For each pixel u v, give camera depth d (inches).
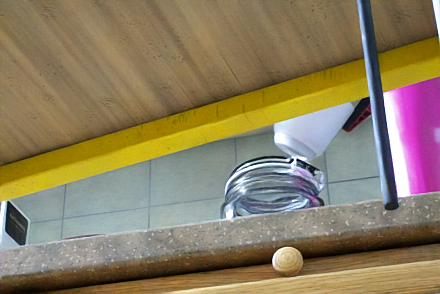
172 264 40.39
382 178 10.52
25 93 33.13
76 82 32.77
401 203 39.49
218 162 72.62
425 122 42.58
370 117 72.14
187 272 40.87
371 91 11.17
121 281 41.29
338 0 30.24
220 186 71.42
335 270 39.31
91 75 32.53
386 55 31.71
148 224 70.78
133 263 40.40
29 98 33.32
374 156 70.35
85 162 34.47
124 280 41.24
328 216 39.79
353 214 39.63
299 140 51.10
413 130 42.45
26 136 34.81
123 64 32.17
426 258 38.86
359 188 69.12
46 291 41.75
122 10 30.38
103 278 41.09
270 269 39.88
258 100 32.80
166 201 71.58
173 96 33.38
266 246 39.66
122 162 34.51
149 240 40.77
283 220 40.08
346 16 30.75
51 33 31.07
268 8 30.43
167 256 40.21
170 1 30.14
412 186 41.23
